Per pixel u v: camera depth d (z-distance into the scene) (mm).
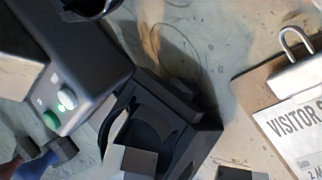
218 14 646
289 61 610
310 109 622
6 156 1230
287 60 611
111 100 793
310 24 575
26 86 814
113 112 730
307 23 577
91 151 985
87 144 982
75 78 762
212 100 724
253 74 652
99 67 773
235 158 752
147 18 725
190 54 708
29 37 764
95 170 216
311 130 636
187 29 690
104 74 772
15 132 1142
